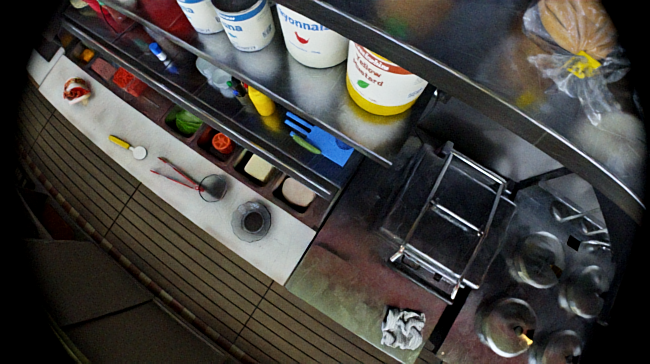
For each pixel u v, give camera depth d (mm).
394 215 784
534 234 899
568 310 877
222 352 1547
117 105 1080
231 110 899
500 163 949
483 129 846
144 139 1044
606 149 236
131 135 1049
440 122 954
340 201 986
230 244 953
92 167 1950
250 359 1657
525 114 245
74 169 1947
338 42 487
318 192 866
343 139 542
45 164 1971
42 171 1945
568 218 766
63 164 1958
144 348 1202
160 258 1801
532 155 804
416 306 904
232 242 955
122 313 1325
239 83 921
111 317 1238
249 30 509
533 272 863
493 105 260
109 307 1265
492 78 252
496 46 260
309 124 885
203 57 591
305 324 1709
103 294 1321
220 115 931
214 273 1781
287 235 960
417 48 259
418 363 1646
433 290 722
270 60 563
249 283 1767
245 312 1732
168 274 1777
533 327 823
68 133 2018
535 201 971
